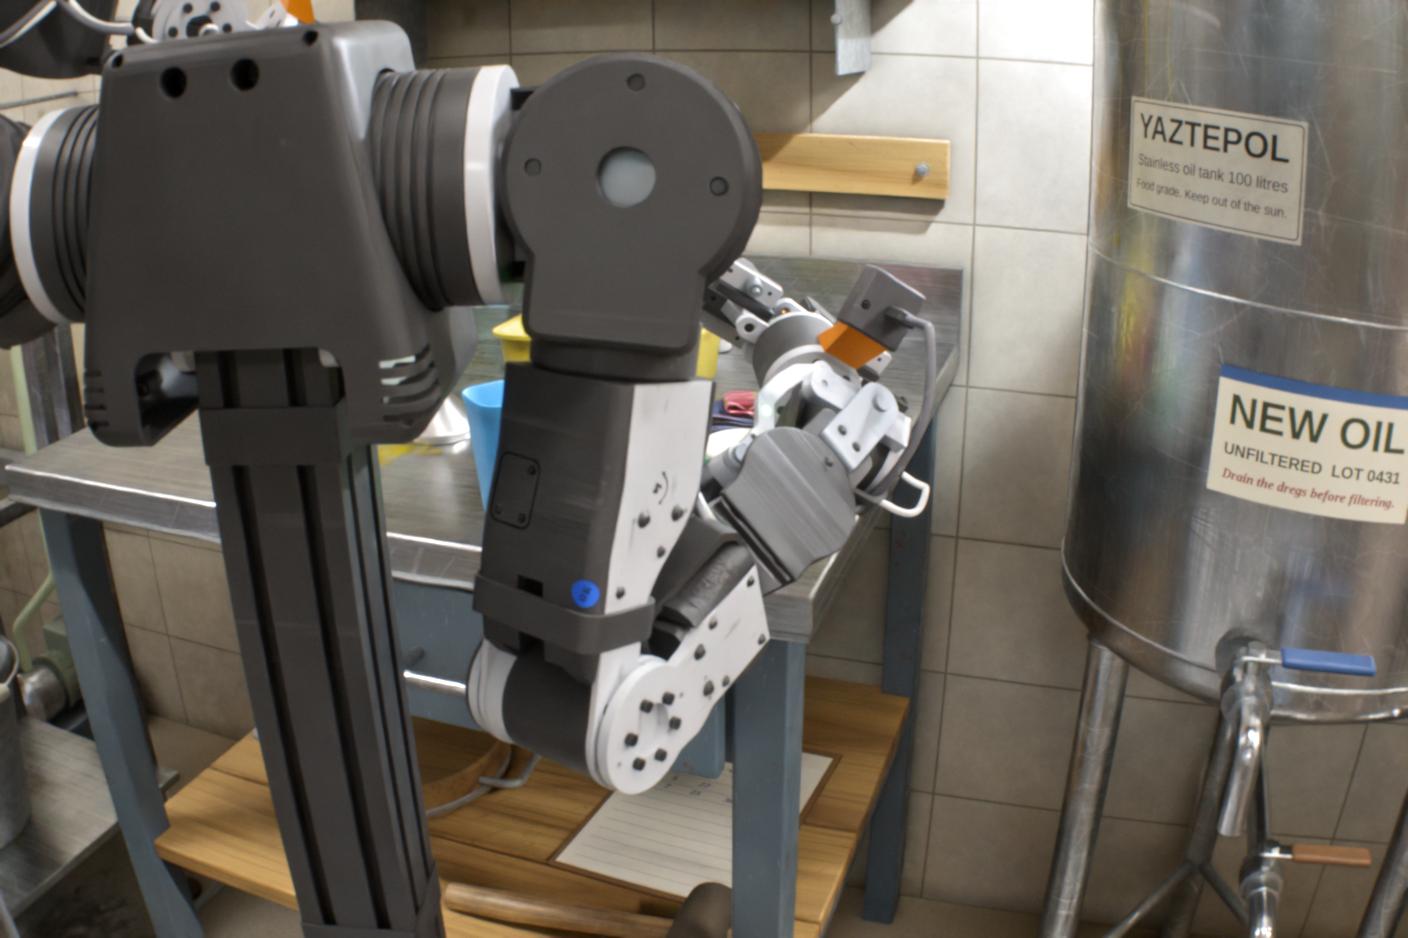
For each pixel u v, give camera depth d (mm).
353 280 441
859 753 1450
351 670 532
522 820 1331
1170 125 855
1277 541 865
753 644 560
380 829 563
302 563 514
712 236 445
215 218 433
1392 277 764
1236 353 851
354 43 433
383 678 560
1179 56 830
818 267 1478
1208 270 854
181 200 430
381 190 443
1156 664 971
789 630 846
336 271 440
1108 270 973
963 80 1361
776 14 1408
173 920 1291
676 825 1315
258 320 446
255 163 426
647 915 1179
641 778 506
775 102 1446
